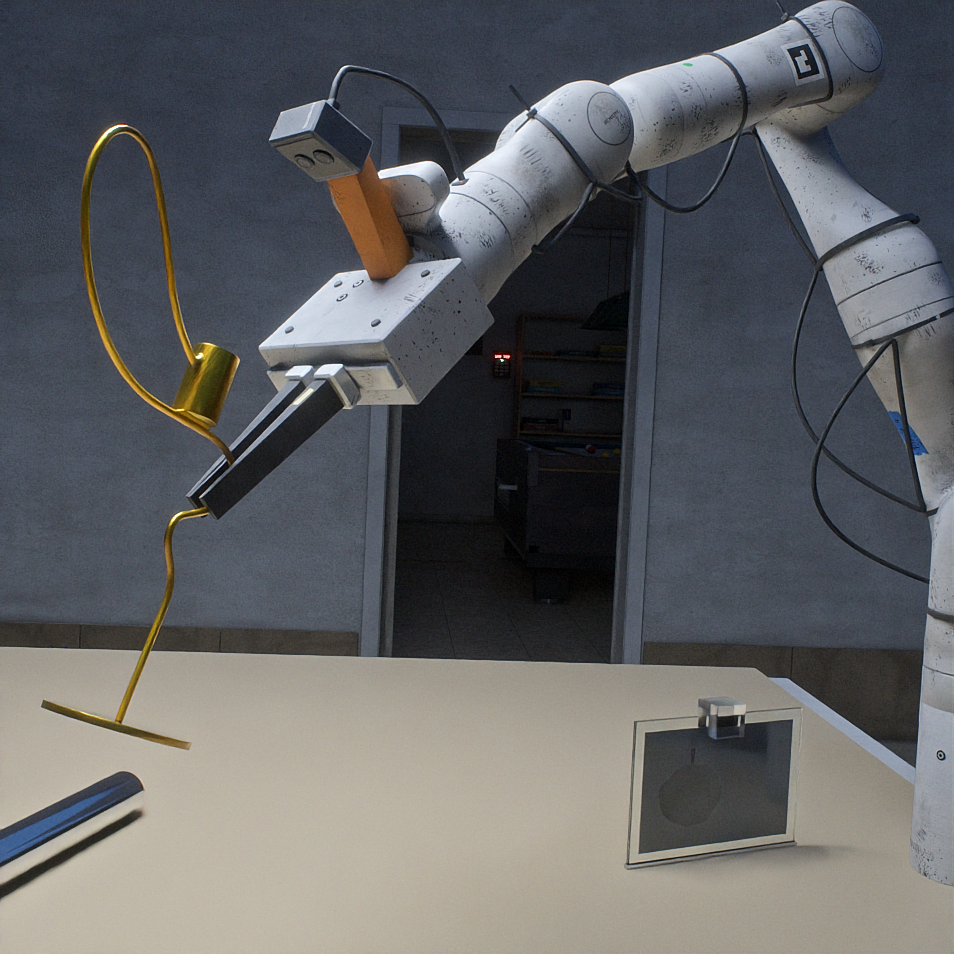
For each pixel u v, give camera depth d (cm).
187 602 421.5
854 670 437.3
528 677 170.1
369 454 421.2
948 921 95.0
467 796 119.1
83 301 412.7
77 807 100.9
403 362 70.8
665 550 430.9
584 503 679.4
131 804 107.2
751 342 428.0
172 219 412.8
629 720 149.9
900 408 103.1
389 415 434.5
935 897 99.5
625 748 137.8
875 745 144.9
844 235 104.4
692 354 426.9
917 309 101.8
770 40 98.4
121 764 124.0
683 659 433.1
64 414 414.8
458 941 87.7
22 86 407.0
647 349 424.9
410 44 414.0
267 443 69.9
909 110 426.2
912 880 102.9
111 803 104.5
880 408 432.4
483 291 78.7
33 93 407.3
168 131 410.9
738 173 423.8
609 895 97.0
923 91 426.0
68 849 99.5
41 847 95.3
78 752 127.3
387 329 70.2
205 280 414.8
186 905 91.6
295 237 415.8
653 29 418.8
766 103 97.2
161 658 171.5
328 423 420.6
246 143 412.7
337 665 172.1
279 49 411.4
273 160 413.7
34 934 85.7
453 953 85.8
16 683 154.2
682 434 428.6
